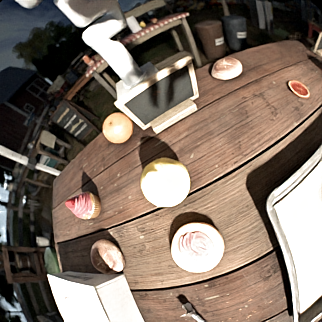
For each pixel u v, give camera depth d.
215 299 0.111
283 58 0.157
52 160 2.109
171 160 0.155
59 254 0.296
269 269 0.095
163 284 0.154
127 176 0.257
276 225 0.097
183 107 0.229
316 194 0.086
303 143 0.118
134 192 0.236
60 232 0.321
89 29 0.230
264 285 0.087
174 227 0.183
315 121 0.106
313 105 0.109
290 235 0.095
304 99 0.122
